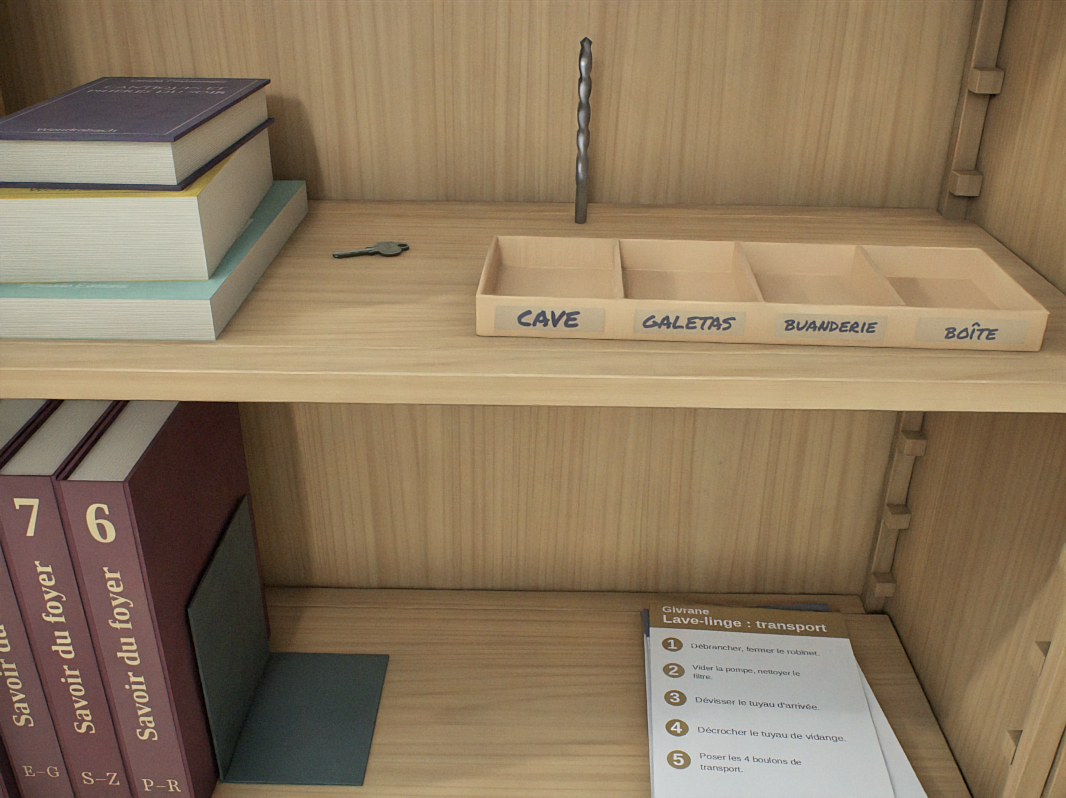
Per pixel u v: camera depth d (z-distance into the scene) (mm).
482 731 672
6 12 613
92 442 524
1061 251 532
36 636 539
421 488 769
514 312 459
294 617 774
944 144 645
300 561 802
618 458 755
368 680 711
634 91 632
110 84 562
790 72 626
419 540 791
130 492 493
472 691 705
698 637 739
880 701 700
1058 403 434
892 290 469
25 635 544
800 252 530
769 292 511
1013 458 585
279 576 809
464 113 640
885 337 457
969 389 431
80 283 465
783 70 626
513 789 629
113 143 452
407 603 791
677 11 610
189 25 616
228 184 510
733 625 751
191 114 490
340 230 604
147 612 526
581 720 682
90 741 575
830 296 507
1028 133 570
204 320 454
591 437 747
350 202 656
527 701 697
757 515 777
